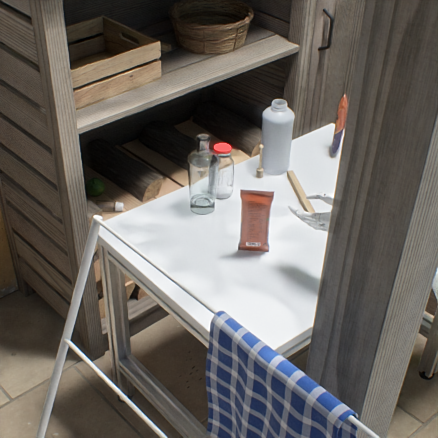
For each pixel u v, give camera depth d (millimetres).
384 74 680
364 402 940
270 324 1546
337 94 2542
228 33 2150
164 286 1639
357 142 744
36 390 2277
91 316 2247
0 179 2273
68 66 1710
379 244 785
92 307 2228
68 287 2231
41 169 1985
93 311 2241
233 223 1833
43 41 1642
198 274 1674
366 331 867
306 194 1940
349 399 956
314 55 2337
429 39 626
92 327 2278
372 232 785
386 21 652
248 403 902
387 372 940
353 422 772
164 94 1984
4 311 2559
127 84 1984
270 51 2223
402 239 756
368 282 825
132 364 2097
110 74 1923
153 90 2003
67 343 1143
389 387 978
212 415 1004
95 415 2202
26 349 2415
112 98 1962
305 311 1579
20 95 1897
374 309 838
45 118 1820
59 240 2115
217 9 2327
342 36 2387
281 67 2389
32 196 2156
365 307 849
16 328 2493
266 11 2330
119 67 1933
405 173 713
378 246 787
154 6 2388
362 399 935
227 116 2592
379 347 871
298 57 2284
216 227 1818
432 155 695
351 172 769
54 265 2273
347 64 2489
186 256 1725
